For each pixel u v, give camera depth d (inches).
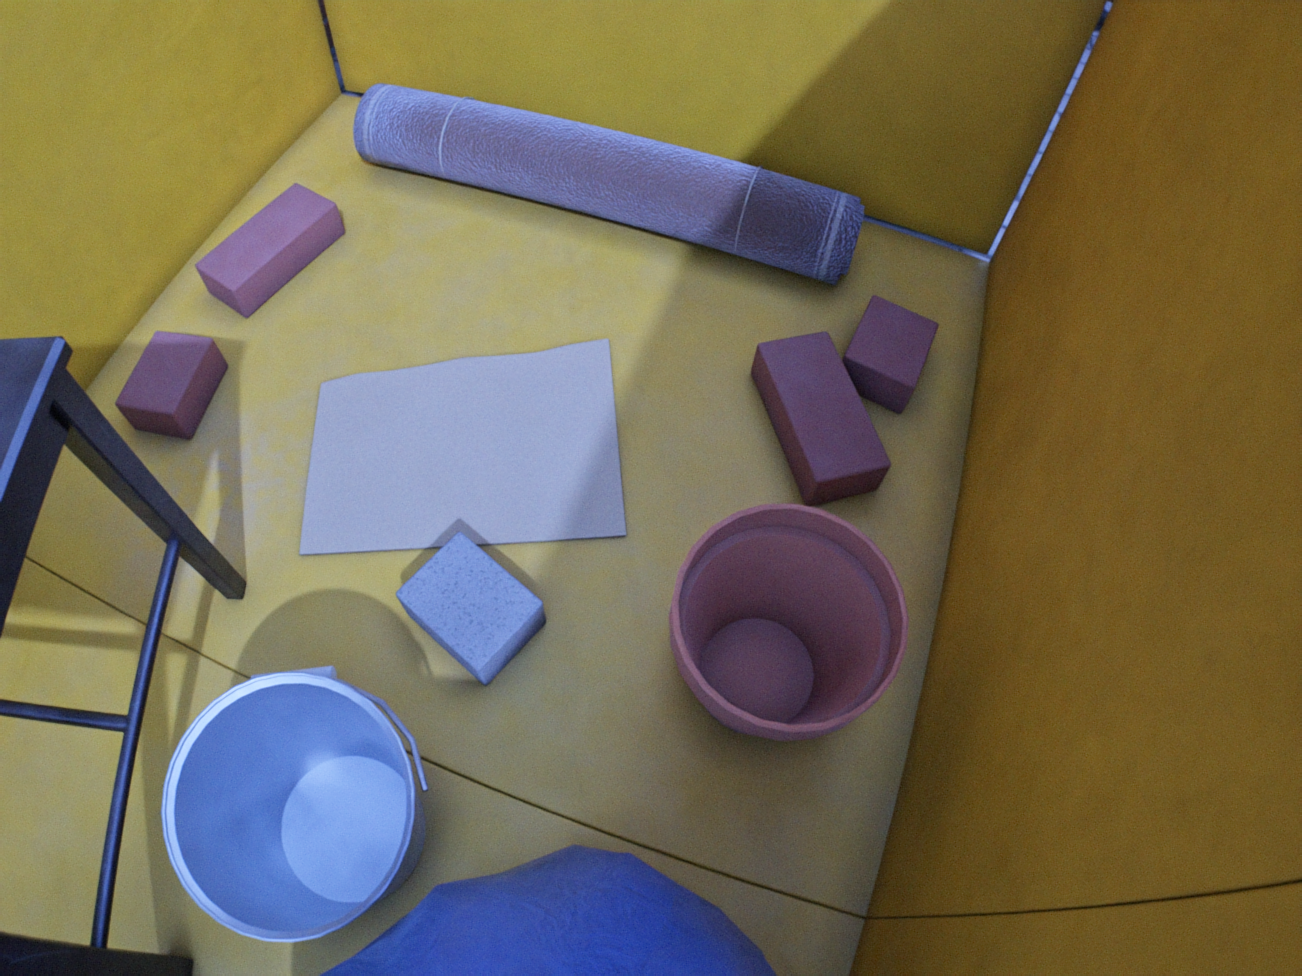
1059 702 20.59
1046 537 25.85
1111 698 17.73
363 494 38.50
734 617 35.78
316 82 51.88
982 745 25.20
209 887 23.29
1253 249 16.33
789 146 47.62
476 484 39.05
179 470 38.90
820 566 32.23
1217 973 10.25
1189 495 16.96
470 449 40.01
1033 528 27.42
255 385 41.71
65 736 31.67
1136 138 26.26
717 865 31.03
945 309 46.48
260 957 27.99
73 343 39.17
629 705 34.27
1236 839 11.27
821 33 40.48
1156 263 22.25
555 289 45.73
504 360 42.82
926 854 26.34
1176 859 12.73
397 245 47.17
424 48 49.83
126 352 42.61
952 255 48.89
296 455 39.65
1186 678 14.75
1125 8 30.35
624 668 35.08
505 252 47.08
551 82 49.33
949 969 20.48
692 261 47.28
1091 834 16.22
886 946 26.29
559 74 48.60
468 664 32.63
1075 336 28.55
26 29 28.98
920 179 46.10
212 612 35.24
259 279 43.19
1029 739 21.68
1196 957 10.94
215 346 40.50
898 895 27.39
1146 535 18.63
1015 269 41.17
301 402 41.26
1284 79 15.77
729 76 44.85
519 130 45.29
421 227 48.00
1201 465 16.75
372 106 46.61
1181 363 19.10
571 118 51.38
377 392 41.51
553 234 47.97
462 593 33.76
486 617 33.29
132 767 25.51
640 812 32.01
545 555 37.59
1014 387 35.34
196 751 25.36
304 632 35.08
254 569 36.45
